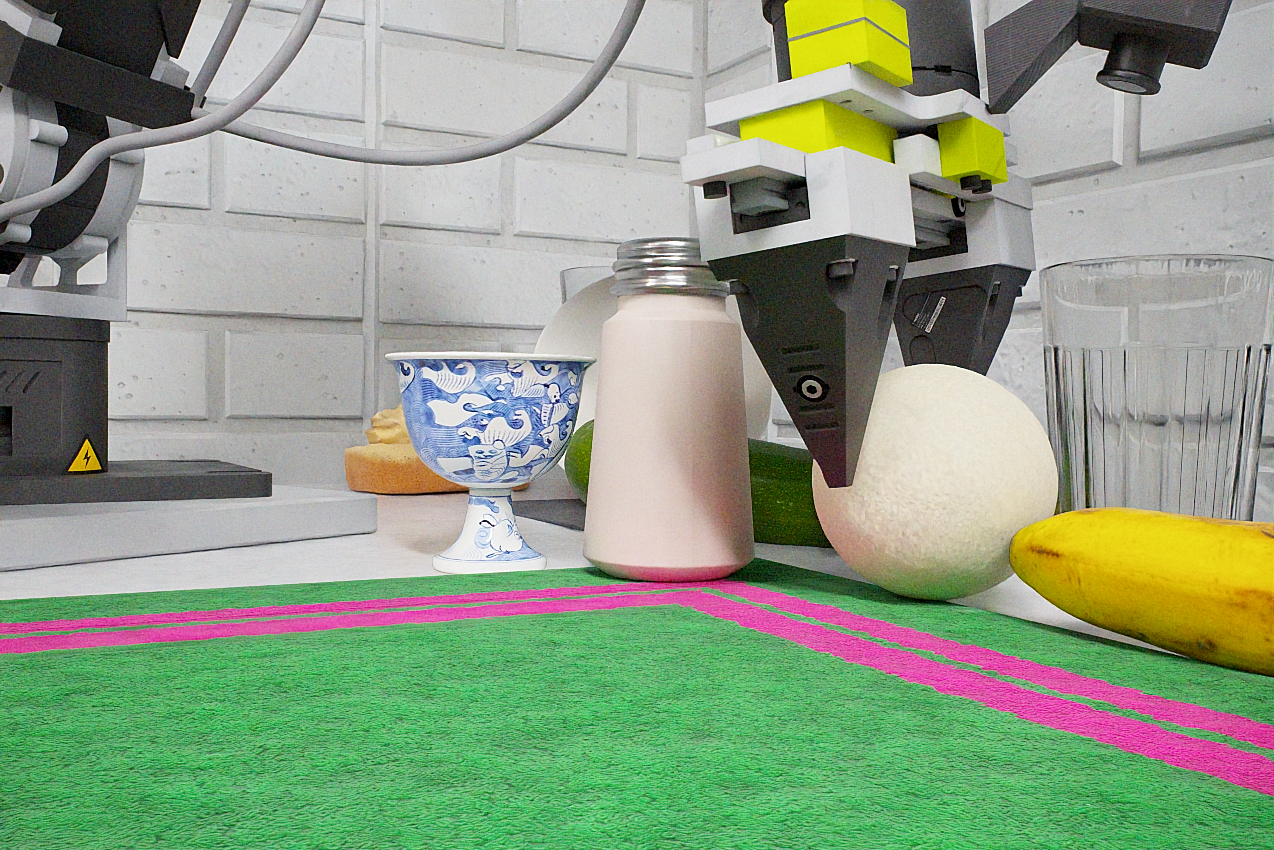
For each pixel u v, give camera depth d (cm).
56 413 48.0
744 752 19.1
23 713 20.8
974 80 32.8
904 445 31.5
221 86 84.8
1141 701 22.7
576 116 98.1
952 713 21.6
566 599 33.4
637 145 101.4
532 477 41.2
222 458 85.6
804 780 17.7
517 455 39.7
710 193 26.7
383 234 91.2
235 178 85.5
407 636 28.0
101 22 46.5
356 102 89.4
